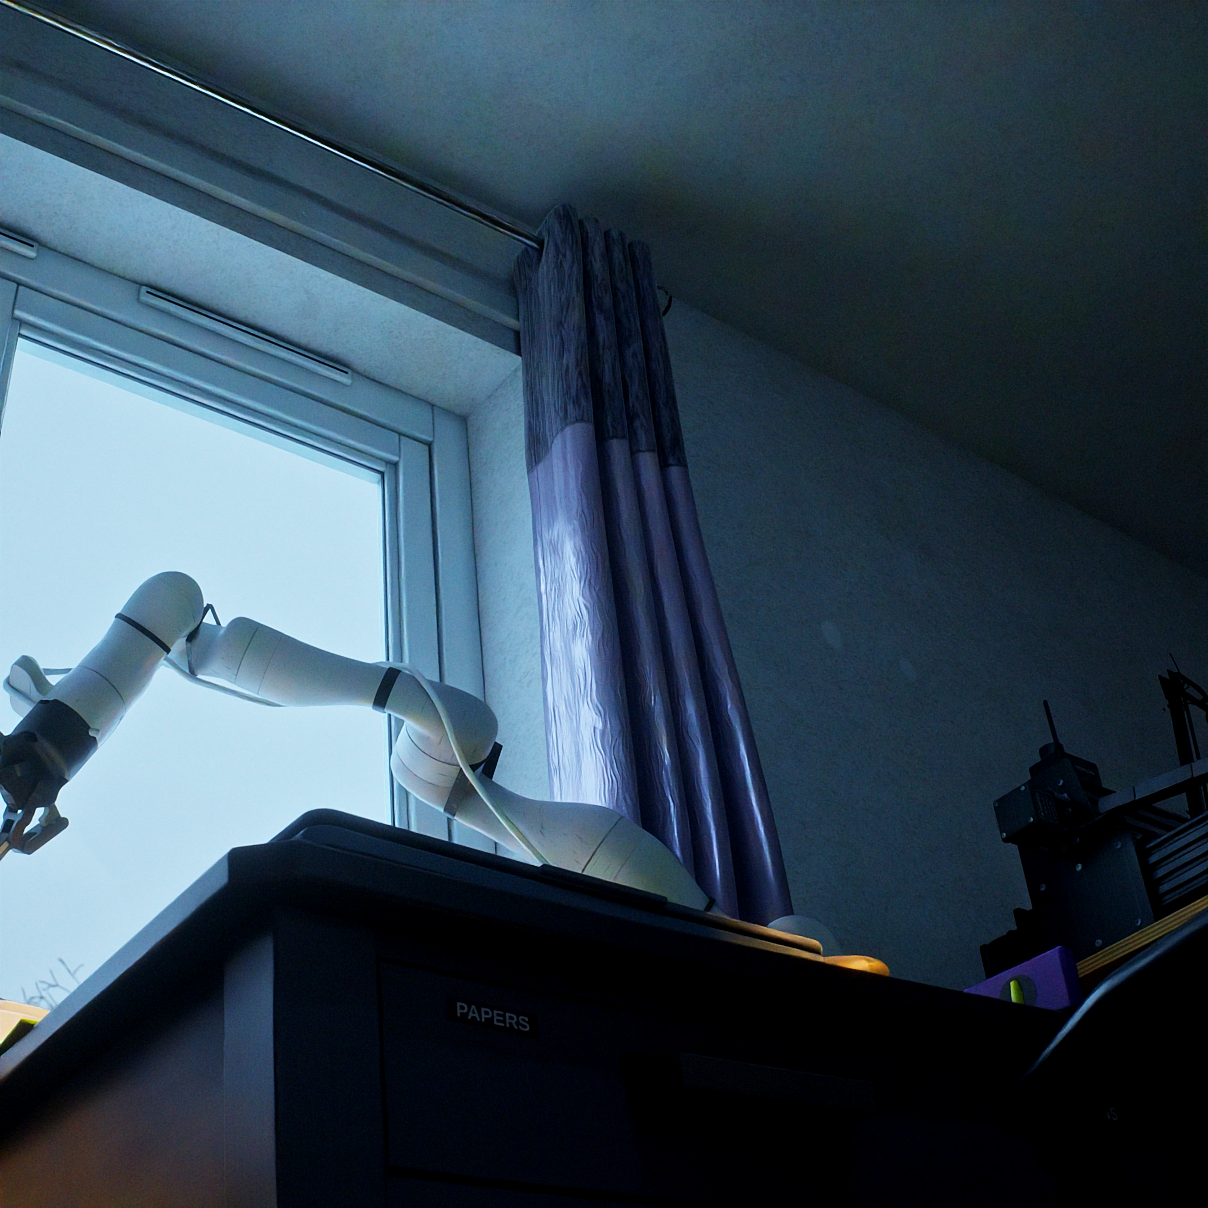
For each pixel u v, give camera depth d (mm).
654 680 1941
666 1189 751
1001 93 2471
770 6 2308
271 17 2237
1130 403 3110
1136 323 2926
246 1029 687
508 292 2479
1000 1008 942
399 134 2437
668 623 2035
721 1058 819
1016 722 2750
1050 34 2382
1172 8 2350
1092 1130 787
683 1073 757
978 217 2684
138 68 2210
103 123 2075
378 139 2441
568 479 2099
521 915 753
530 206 2582
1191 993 747
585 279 2361
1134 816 2023
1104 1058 768
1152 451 3238
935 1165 874
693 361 2706
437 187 2512
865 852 2299
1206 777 1763
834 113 2482
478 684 2218
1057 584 3123
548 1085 743
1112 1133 991
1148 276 2828
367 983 706
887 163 2573
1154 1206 979
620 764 1817
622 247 2431
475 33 2301
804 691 2411
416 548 2294
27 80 2052
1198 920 723
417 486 2364
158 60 2067
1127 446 3217
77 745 1537
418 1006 722
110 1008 788
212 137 2232
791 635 2465
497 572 2288
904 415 3081
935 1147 882
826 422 2878
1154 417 3151
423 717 1651
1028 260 2775
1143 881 1816
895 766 2456
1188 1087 1077
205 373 2212
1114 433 3180
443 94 2385
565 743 1918
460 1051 723
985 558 2988
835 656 2509
